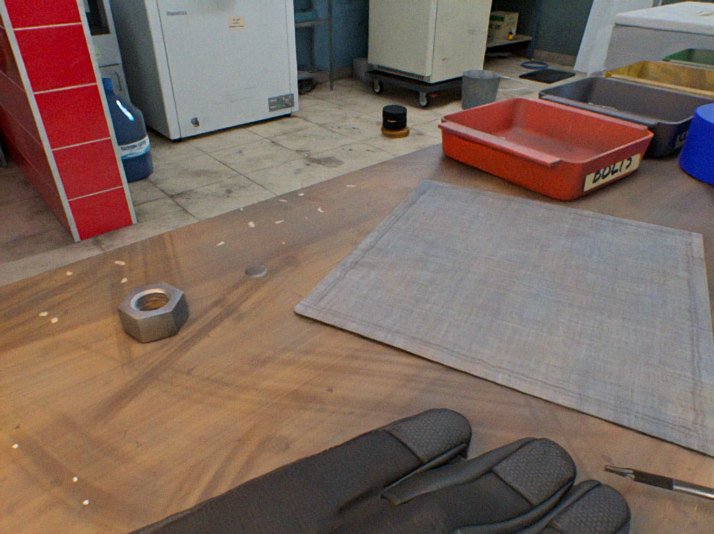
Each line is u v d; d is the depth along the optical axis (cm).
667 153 49.5
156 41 272.3
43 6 167.9
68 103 184.7
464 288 30.9
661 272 32.4
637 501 19.6
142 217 225.9
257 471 20.7
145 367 25.7
